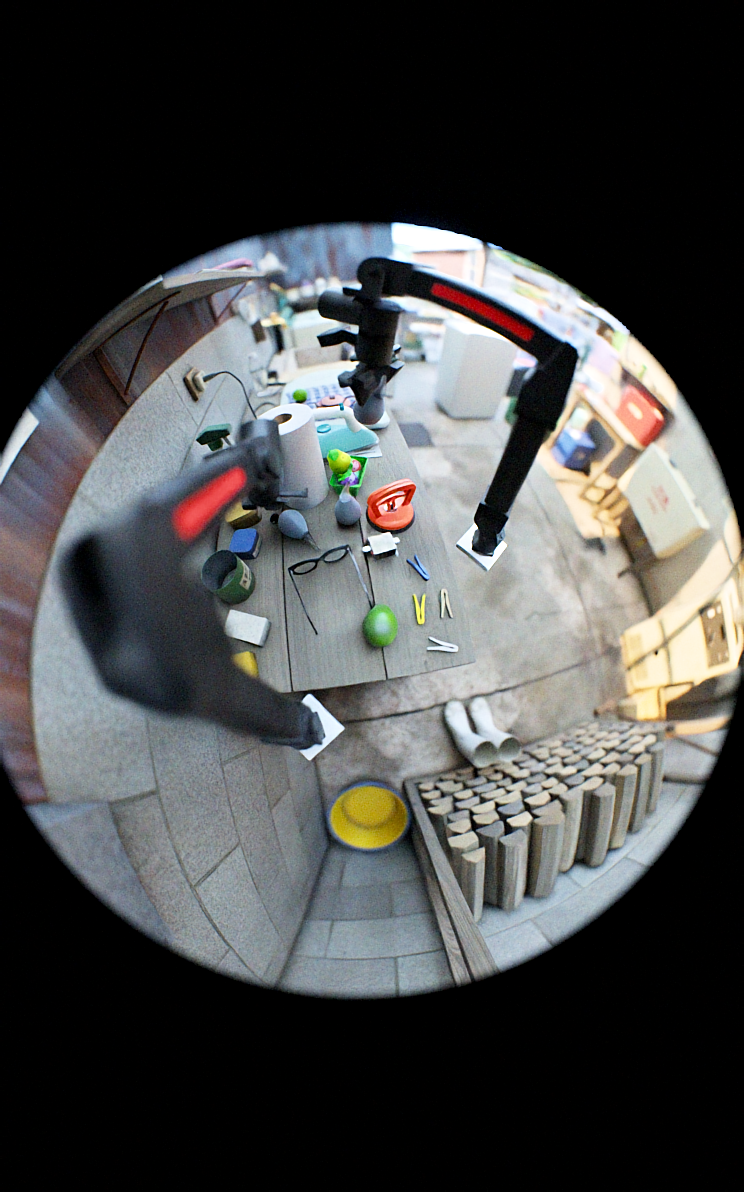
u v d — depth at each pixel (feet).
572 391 5.149
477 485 5.139
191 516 0.444
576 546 4.577
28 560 0.368
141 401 0.848
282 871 1.578
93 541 0.263
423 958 0.689
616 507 4.333
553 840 1.194
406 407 6.197
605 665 3.766
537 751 3.023
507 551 4.616
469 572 4.531
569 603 4.217
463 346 3.674
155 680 0.323
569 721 3.562
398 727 3.853
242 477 0.698
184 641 0.338
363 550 1.790
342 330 0.790
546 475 5.229
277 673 1.620
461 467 5.323
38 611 0.424
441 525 4.853
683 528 1.990
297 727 1.000
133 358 0.623
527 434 0.791
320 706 1.498
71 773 0.396
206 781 1.221
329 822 2.999
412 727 3.838
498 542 1.482
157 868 0.529
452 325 3.499
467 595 4.407
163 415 1.099
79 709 0.551
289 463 1.495
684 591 2.665
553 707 3.686
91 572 0.327
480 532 1.485
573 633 4.038
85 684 0.615
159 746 0.953
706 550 1.743
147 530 0.263
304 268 2.785
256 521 1.946
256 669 1.592
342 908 1.614
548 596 4.293
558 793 1.734
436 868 1.318
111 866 0.269
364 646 1.639
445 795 2.720
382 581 1.758
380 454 2.113
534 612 4.226
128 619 0.282
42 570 0.444
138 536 0.247
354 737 3.849
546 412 0.615
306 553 1.858
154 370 0.847
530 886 1.132
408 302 6.510
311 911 1.548
